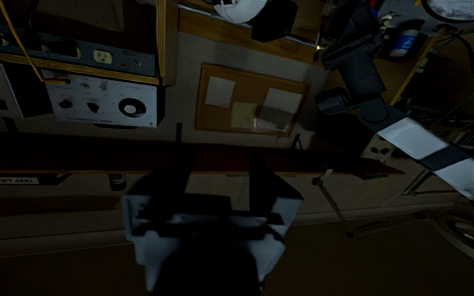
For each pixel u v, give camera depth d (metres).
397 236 1.424
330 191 1.355
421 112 0.549
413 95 0.719
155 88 0.443
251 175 0.164
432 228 1.610
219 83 0.715
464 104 0.823
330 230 1.366
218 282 0.070
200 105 0.740
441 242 1.440
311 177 1.206
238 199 1.136
